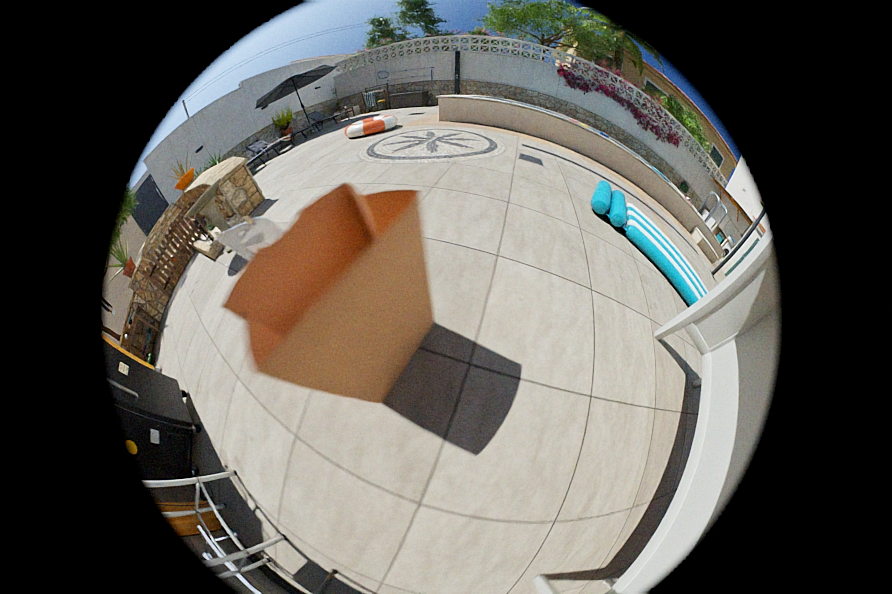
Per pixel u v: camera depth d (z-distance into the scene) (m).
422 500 0.390
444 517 0.363
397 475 0.424
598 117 2.350
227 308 0.174
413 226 0.257
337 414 0.495
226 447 0.366
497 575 0.228
